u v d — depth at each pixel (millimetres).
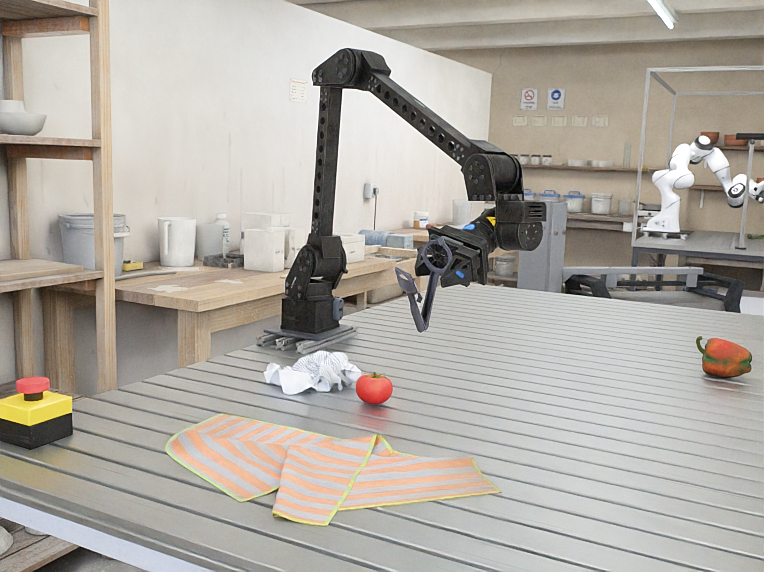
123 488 877
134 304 2929
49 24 2178
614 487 926
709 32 5840
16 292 2438
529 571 726
